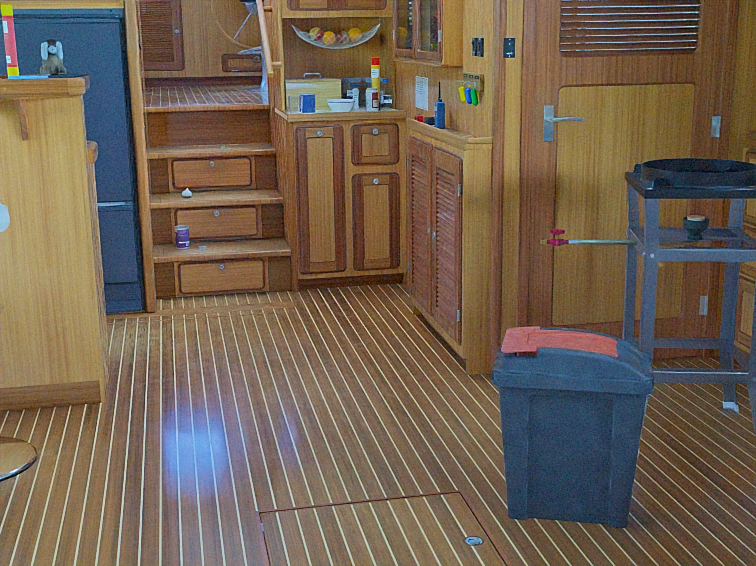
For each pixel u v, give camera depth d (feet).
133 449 11.215
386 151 17.469
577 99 12.839
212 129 19.718
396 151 17.489
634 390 8.873
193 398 12.728
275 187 19.267
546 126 12.785
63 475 10.590
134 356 14.390
